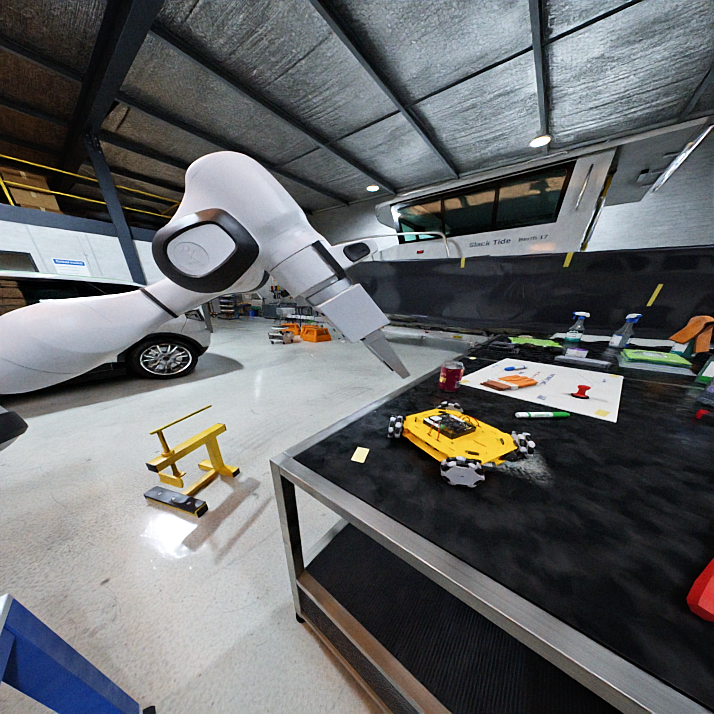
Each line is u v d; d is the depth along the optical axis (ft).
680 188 13.924
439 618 1.756
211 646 2.186
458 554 0.945
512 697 1.407
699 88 10.942
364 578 2.004
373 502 1.184
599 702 1.393
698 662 0.667
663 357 3.697
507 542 0.994
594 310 8.771
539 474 1.387
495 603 0.793
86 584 2.650
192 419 6.288
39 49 10.410
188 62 10.762
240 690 1.942
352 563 2.115
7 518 3.429
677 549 0.972
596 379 3.084
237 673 2.030
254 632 2.281
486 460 1.316
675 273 7.333
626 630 0.730
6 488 3.966
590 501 1.202
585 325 9.104
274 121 14.262
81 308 0.966
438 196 10.994
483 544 0.985
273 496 3.857
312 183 22.199
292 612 2.429
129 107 13.535
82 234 14.875
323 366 11.410
